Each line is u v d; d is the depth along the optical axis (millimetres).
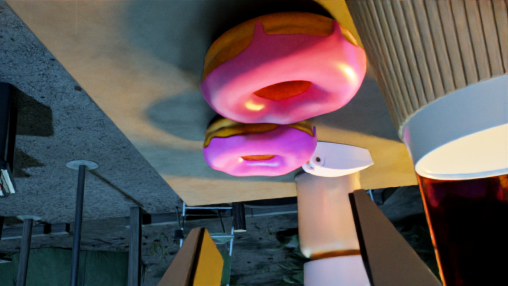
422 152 164
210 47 258
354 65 249
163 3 234
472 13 148
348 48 241
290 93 288
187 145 428
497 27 144
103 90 315
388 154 504
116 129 2614
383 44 177
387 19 175
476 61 145
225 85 250
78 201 3000
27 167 3092
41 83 2062
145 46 269
